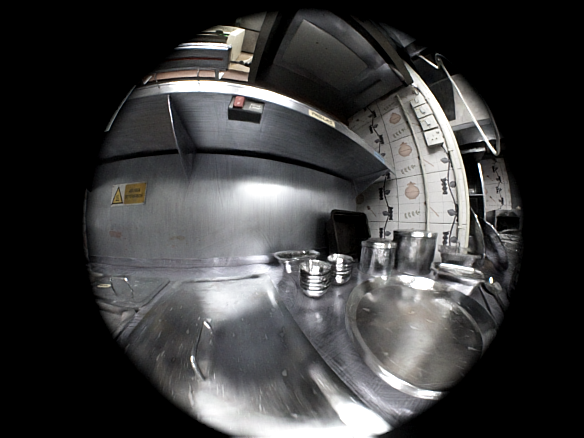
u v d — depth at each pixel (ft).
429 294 0.535
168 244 0.942
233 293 0.813
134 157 0.509
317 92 1.960
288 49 0.849
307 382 0.223
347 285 1.006
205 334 0.359
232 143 1.121
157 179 0.787
